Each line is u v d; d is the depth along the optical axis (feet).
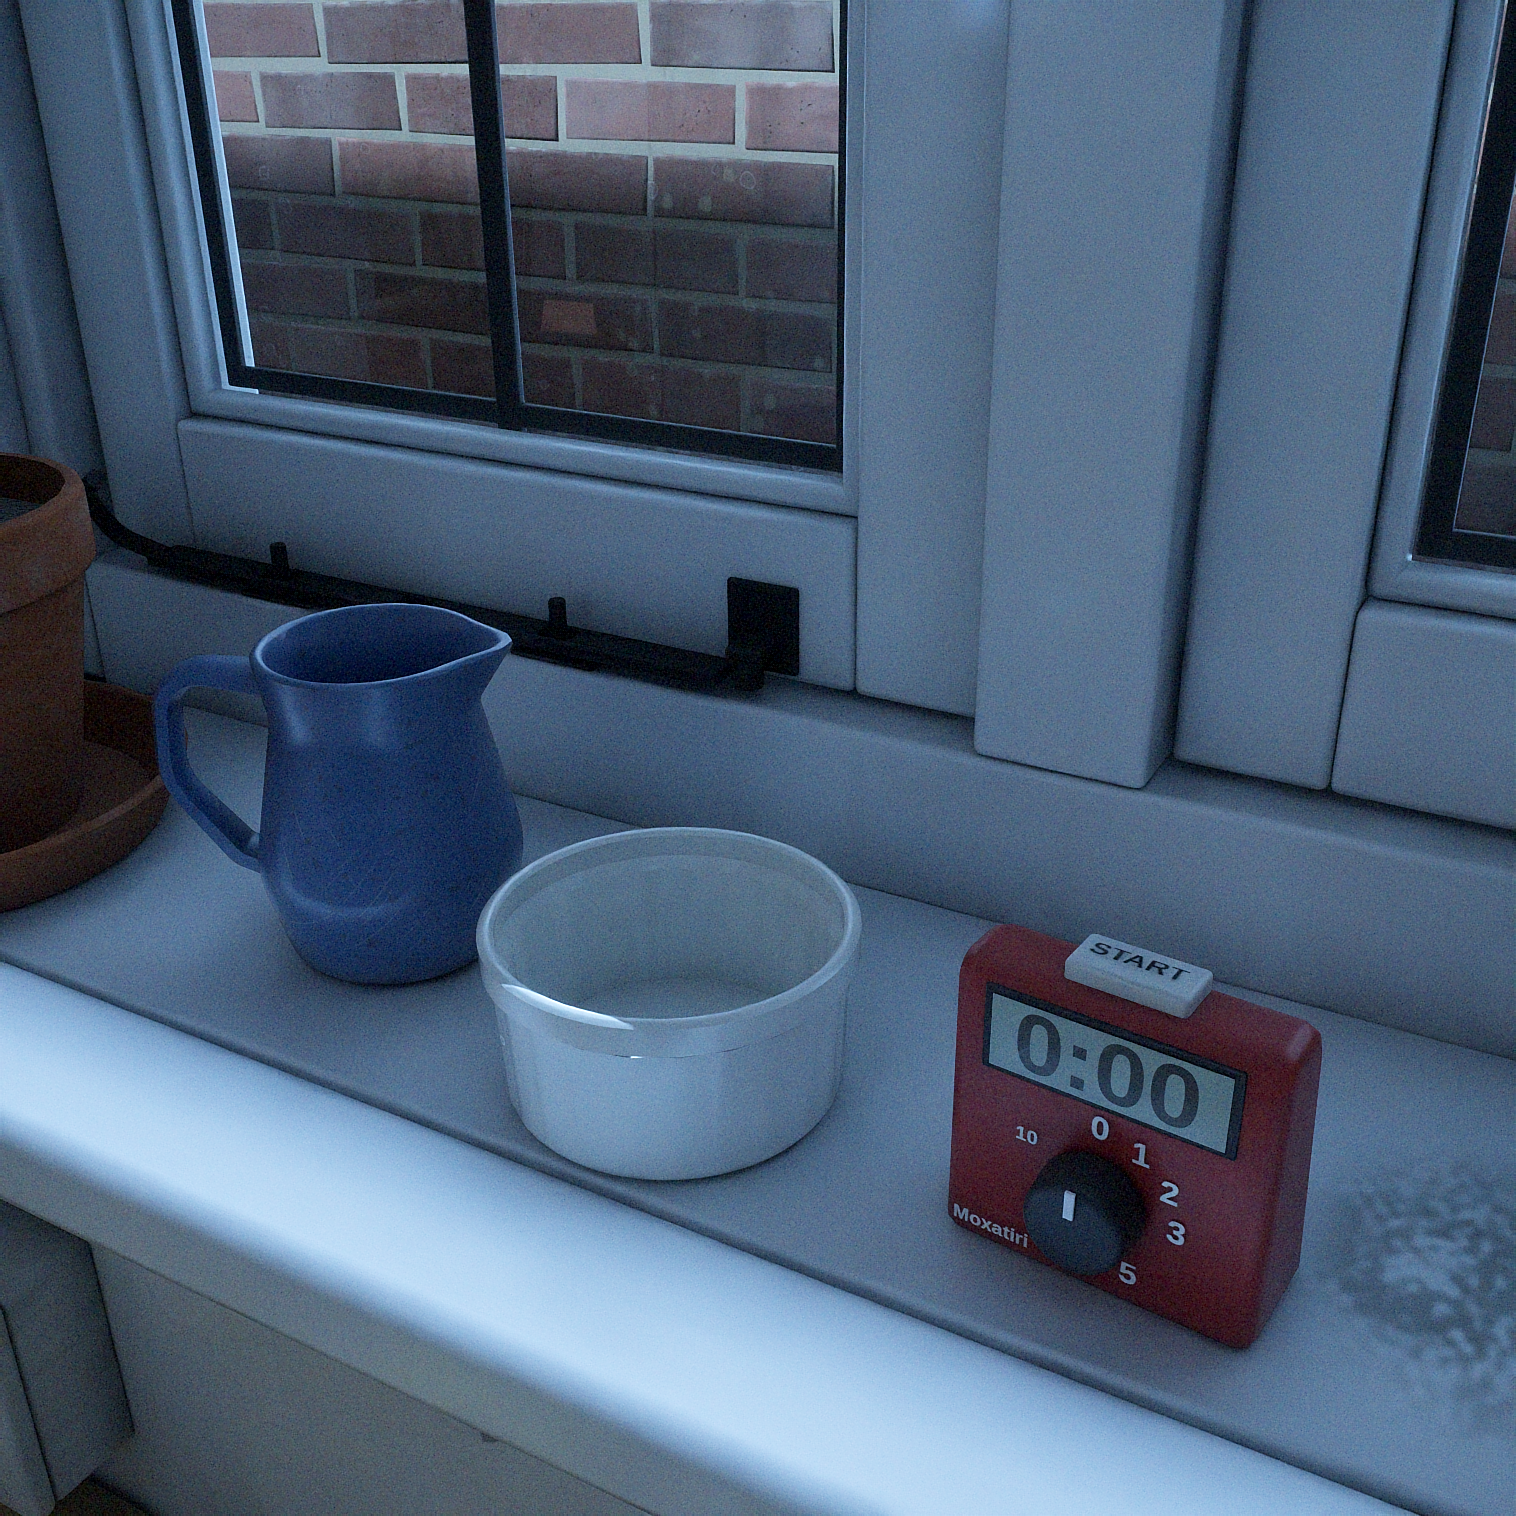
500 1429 1.115
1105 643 1.406
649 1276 1.147
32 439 2.005
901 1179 1.236
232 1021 1.431
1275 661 1.392
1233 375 1.318
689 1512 1.044
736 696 1.646
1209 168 1.228
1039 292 1.317
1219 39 1.186
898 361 1.457
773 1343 1.090
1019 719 1.476
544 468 1.744
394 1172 1.249
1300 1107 1.008
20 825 1.660
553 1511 1.446
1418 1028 1.400
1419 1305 1.115
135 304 1.902
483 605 1.816
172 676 1.421
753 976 1.428
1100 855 1.489
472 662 1.390
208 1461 1.736
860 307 1.484
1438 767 1.359
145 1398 1.752
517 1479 1.455
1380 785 1.390
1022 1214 1.138
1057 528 1.387
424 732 1.383
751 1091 1.204
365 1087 1.346
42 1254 1.655
